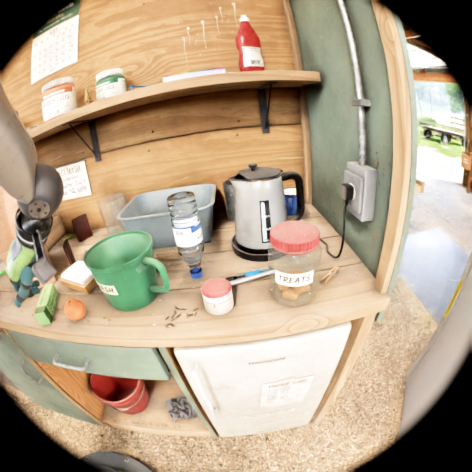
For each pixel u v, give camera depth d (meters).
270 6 0.643
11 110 0.153
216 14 0.662
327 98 0.628
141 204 0.941
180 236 0.553
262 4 0.639
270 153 0.920
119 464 0.645
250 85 0.702
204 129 0.872
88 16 0.594
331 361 0.560
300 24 0.611
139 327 0.485
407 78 0.273
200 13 0.656
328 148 0.715
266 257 0.652
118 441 0.811
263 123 0.864
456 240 1.919
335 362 0.565
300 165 0.943
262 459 0.730
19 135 0.173
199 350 0.507
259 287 0.569
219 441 0.853
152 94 0.601
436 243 1.974
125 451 0.755
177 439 0.865
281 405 0.669
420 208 2.777
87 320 0.499
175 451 0.795
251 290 0.564
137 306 0.529
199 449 0.810
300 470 0.628
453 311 0.625
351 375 1.073
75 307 0.488
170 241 0.775
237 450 0.796
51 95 0.578
